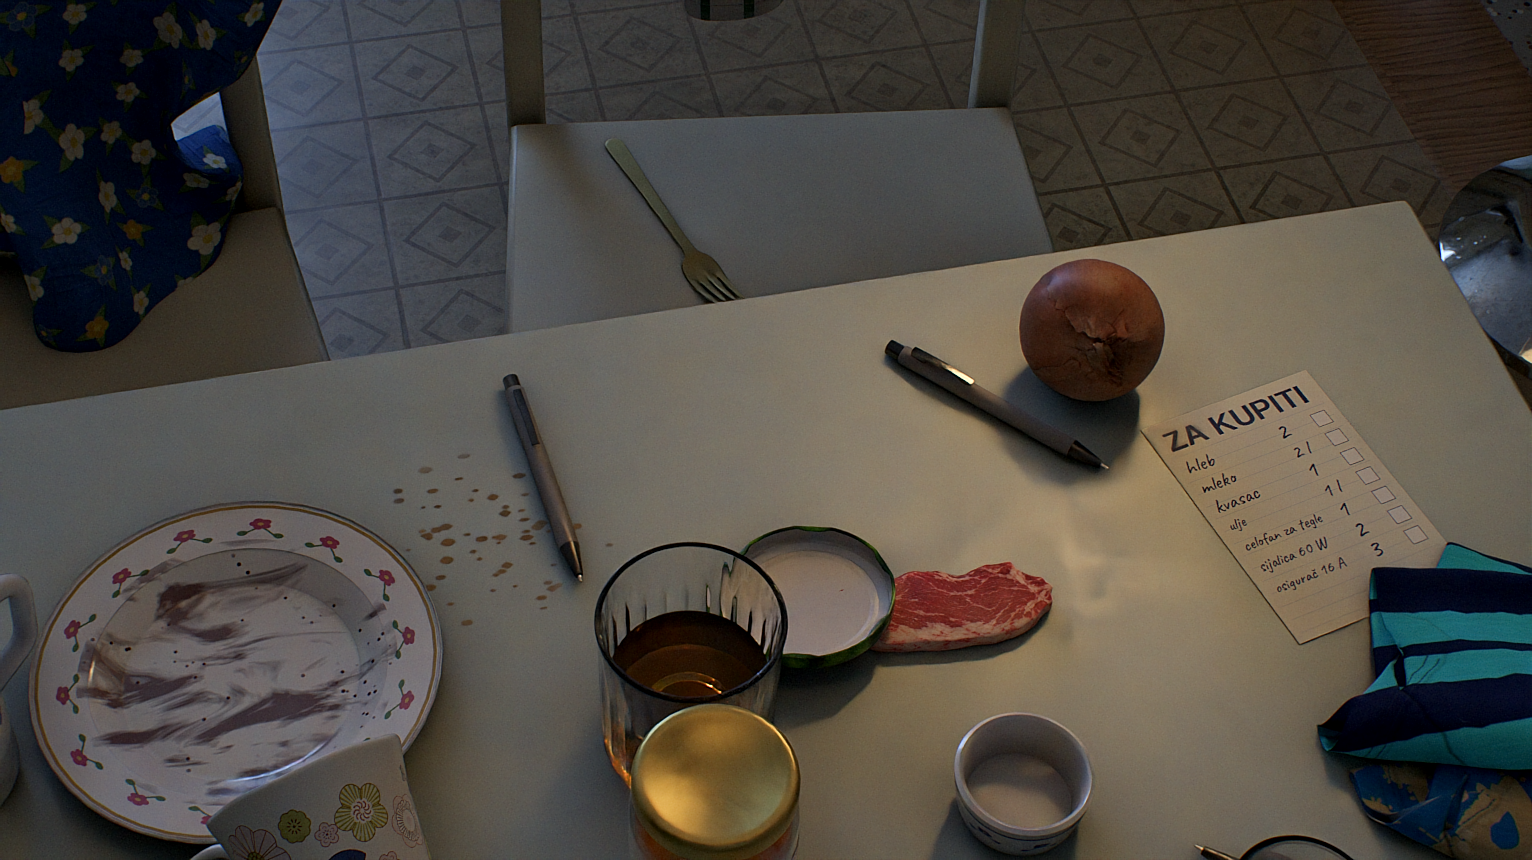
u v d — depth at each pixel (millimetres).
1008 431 1182
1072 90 2476
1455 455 1184
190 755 1033
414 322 2220
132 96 1595
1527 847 1015
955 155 1735
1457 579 1112
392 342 2202
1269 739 1067
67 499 1130
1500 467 1180
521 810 1027
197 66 1530
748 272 1647
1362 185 2398
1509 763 1029
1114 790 1046
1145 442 1181
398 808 941
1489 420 1200
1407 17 2569
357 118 2403
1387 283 1262
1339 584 1126
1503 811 1025
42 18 1514
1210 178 2395
